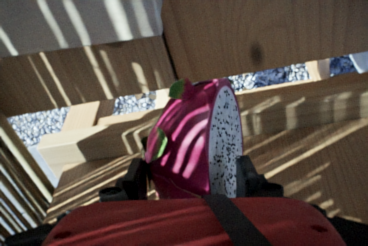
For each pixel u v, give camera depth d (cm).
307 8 30.8
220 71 34.8
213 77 35.2
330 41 32.7
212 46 33.2
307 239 11.8
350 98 38.9
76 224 13.3
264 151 40.0
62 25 24.5
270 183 18.7
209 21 31.7
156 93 128.6
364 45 32.9
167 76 35.2
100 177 42.6
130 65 34.5
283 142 40.3
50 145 44.0
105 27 24.6
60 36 25.0
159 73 35.0
